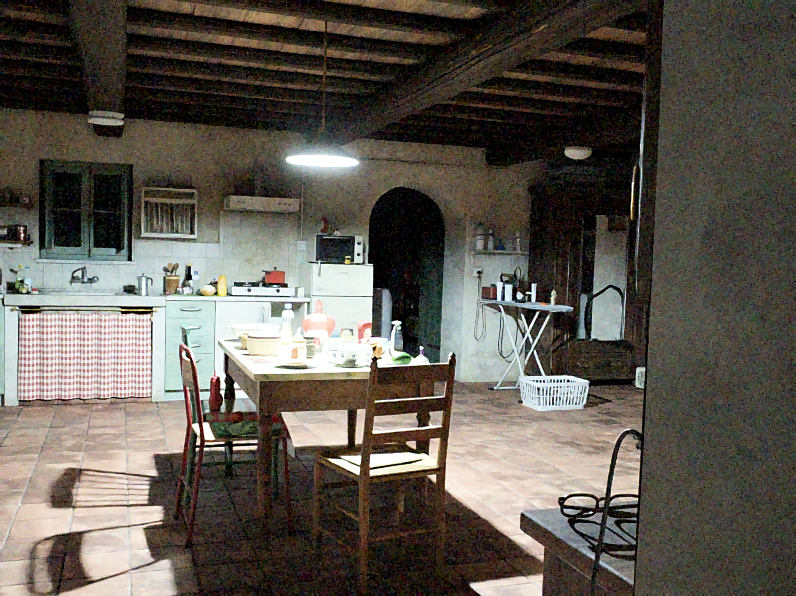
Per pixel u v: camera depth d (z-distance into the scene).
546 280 7.858
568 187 7.647
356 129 5.981
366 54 4.357
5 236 6.573
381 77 4.899
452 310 8.271
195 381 3.328
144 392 6.461
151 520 3.675
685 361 0.585
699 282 0.571
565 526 1.091
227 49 4.530
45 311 6.189
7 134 6.528
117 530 3.533
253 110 6.561
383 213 12.848
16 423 5.583
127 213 7.025
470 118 6.660
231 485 4.265
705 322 0.565
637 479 4.636
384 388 3.486
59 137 6.661
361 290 7.002
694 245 0.577
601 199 7.819
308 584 3.019
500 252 7.908
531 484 4.462
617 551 1.002
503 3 3.463
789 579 0.487
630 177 8.483
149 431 5.478
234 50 4.543
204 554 3.285
